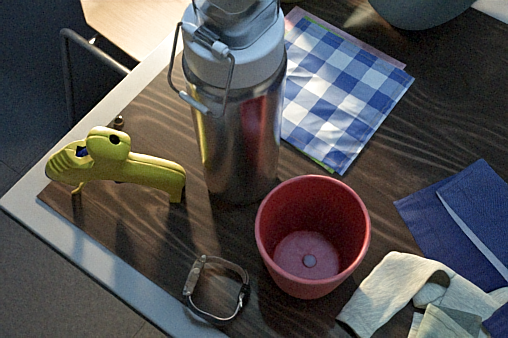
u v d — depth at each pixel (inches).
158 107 29.66
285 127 28.89
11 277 56.32
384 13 30.02
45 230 26.67
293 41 31.38
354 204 23.28
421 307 24.78
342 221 24.56
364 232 22.71
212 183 26.03
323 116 29.18
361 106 29.44
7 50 69.05
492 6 32.78
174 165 26.35
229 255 26.02
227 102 20.08
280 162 28.18
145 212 27.00
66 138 28.91
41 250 57.57
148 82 30.45
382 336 24.37
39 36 70.01
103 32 46.74
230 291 25.27
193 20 19.36
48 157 28.42
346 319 24.27
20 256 57.29
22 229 58.60
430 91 30.06
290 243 25.92
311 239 26.01
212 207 27.10
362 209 22.88
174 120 29.30
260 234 22.52
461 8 28.72
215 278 25.54
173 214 26.95
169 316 24.84
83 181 26.12
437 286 25.08
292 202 24.44
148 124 29.20
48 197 27.36
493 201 26.64
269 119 21.77
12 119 64.61
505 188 26.71
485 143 28.63
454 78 30.44
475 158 28.25
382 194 27.38
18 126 64.19
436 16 28.84
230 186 25.39
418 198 27.16
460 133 28.90
